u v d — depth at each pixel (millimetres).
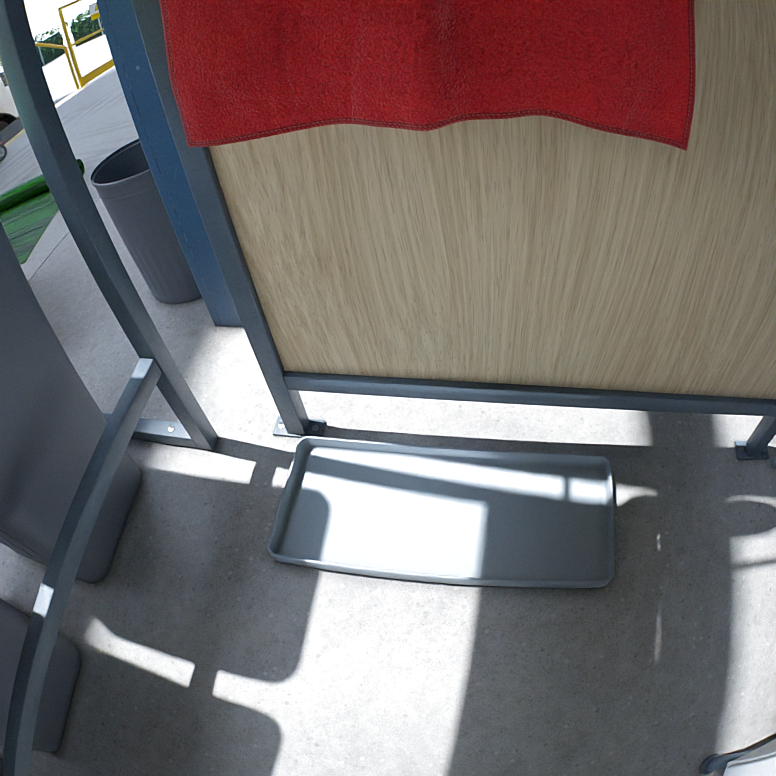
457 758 478
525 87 287
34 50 338
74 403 629
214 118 347
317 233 528
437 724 516
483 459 748
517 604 606
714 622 506
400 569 662
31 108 373
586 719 475
